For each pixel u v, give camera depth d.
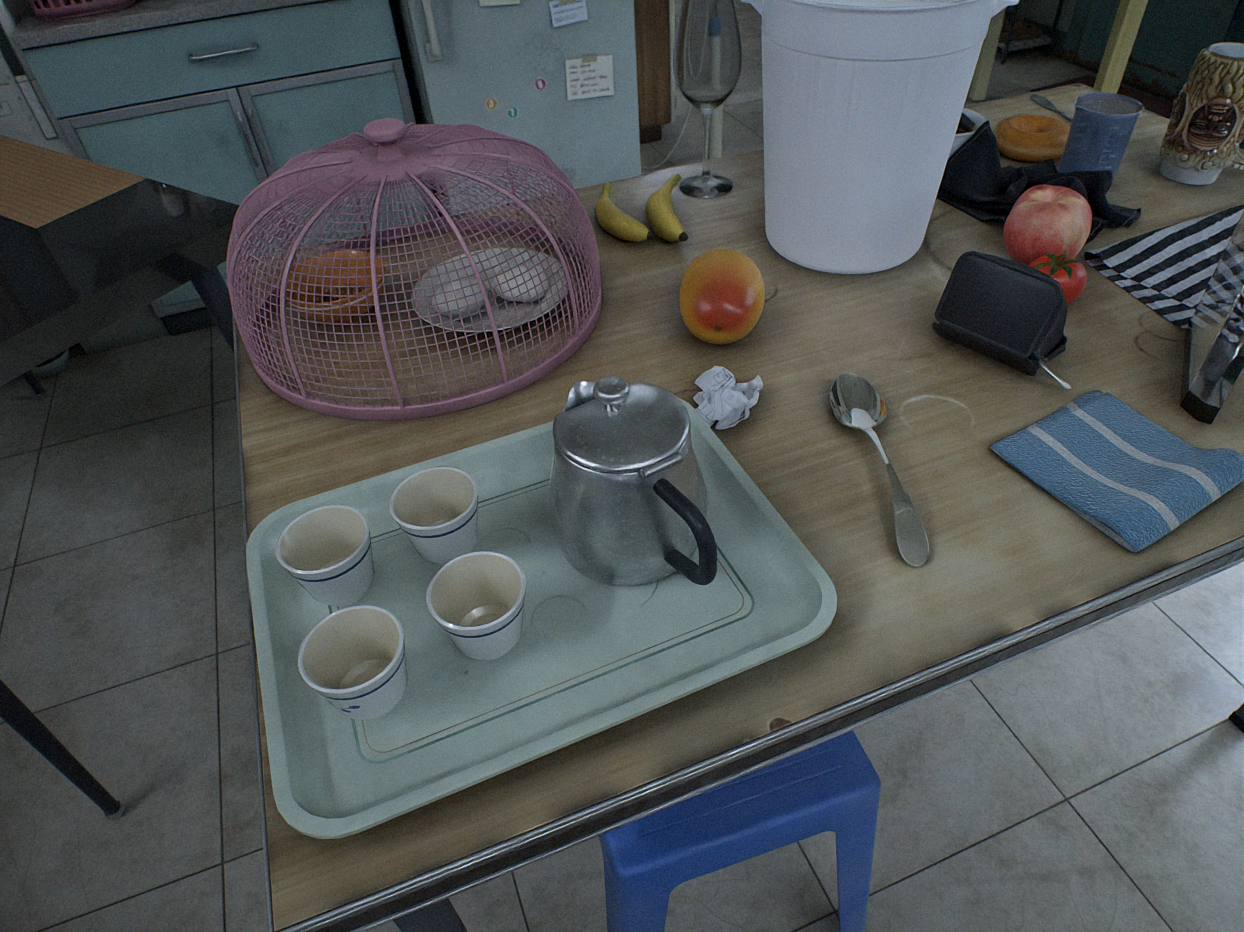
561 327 0.839
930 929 1.084
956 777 1.235
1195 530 0.600
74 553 1.670
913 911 1.101
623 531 0.541
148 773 1.304
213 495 1.779
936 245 0.925
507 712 0.515
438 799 0.459
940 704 1.326
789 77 0.766
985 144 0.991
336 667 0.522
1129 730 1.275
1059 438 0.669
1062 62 3.536
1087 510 0.609
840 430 0.701
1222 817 1.168
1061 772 1.232
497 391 0.752
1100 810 1.186
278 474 0.696
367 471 0.693
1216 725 1.273
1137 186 1.010
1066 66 3.497
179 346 2.221
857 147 0.773
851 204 0.818
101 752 1.335
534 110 2.044
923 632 0.548
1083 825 1.172
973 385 0.737
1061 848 1.150
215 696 1.404
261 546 0.606
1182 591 1.463
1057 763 1.242
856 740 0.812
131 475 1.839
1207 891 1.097
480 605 0.564
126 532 1.707
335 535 0.594
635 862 0.736
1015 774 1.233
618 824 0.496
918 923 1.090
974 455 0.670
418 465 0.660
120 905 1.156
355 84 1.991
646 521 0.539
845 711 0.514
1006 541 0.602
